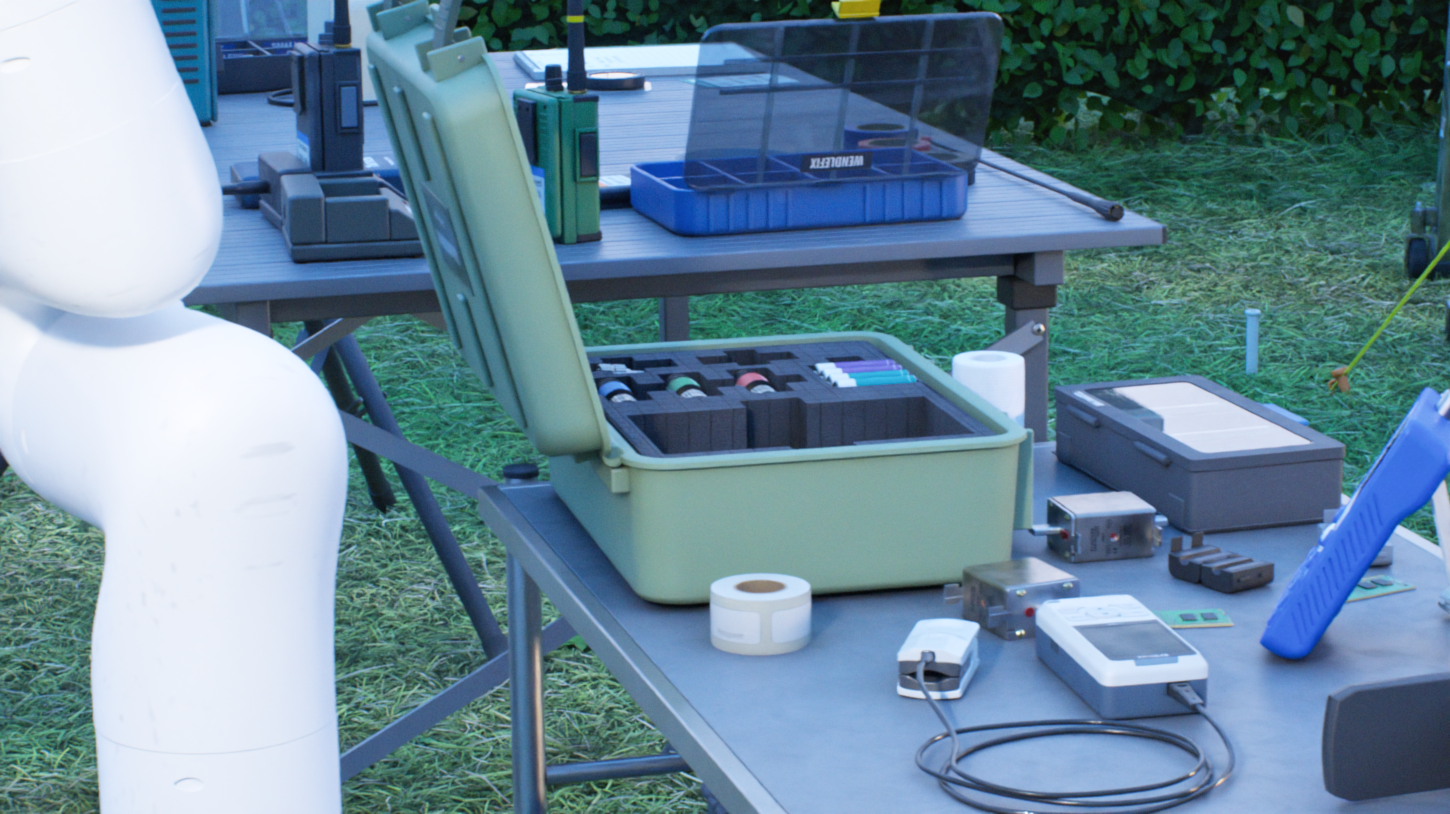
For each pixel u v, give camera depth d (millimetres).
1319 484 2086
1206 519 2068
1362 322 5539
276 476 1324
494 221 1846
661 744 3555
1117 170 6927
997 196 2527
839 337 2213
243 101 3063
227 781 1350
